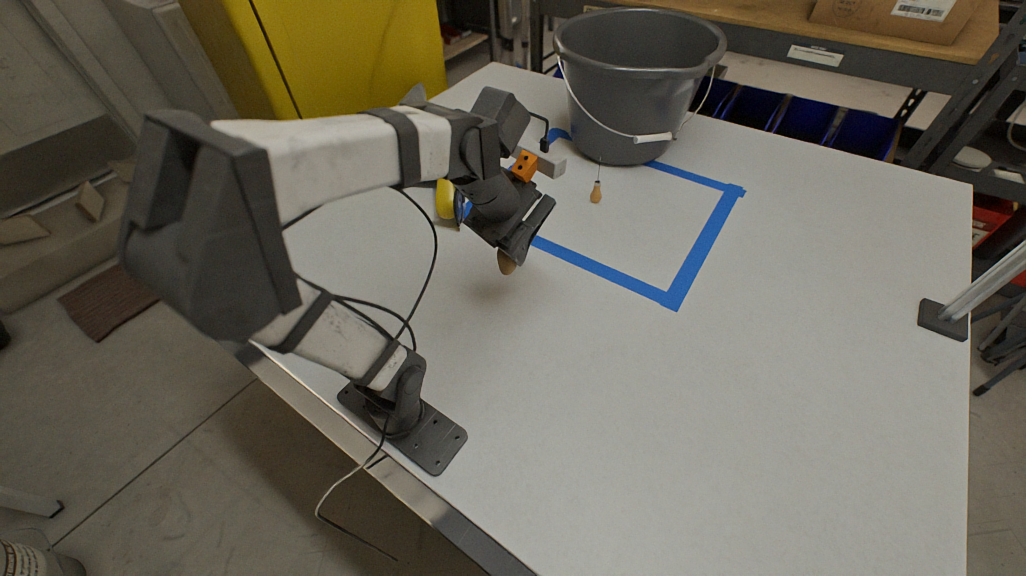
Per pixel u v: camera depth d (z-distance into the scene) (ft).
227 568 3.655
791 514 1.643
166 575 3.637
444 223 2.835
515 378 2.066
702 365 2.077
